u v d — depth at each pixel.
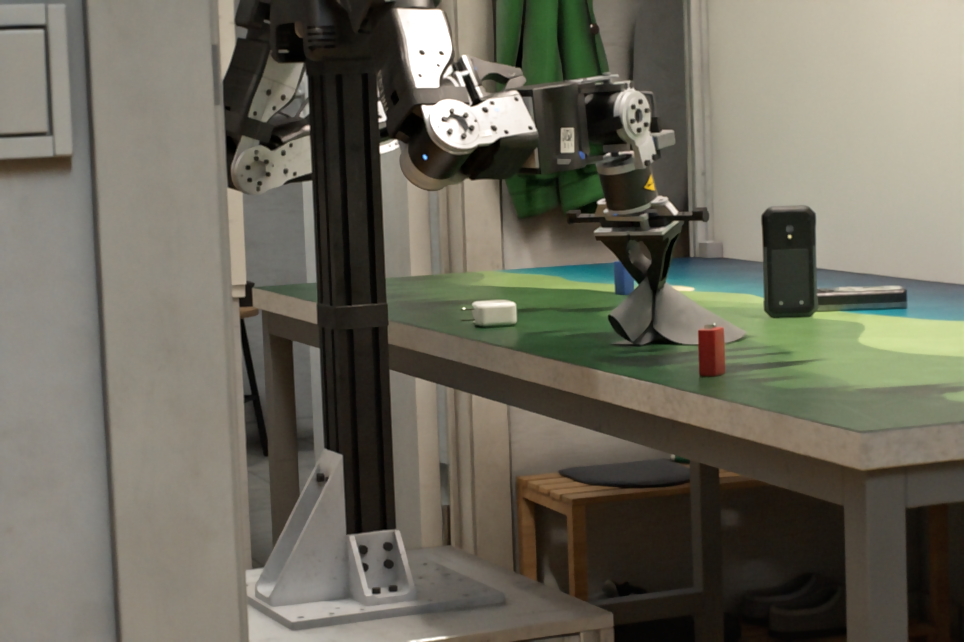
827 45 3.288
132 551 1.222
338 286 2.502
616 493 3.812
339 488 2.519
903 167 3.121
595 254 4.052
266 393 3.422
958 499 1.835
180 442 1.226
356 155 2.499
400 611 2.473
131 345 1.213
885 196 3.170
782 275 2.665
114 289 1.207
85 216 1.211
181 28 1.209
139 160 1.207
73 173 1.207
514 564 4.044
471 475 4.003
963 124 2.977
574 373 2.305
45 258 1.205
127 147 1.204
